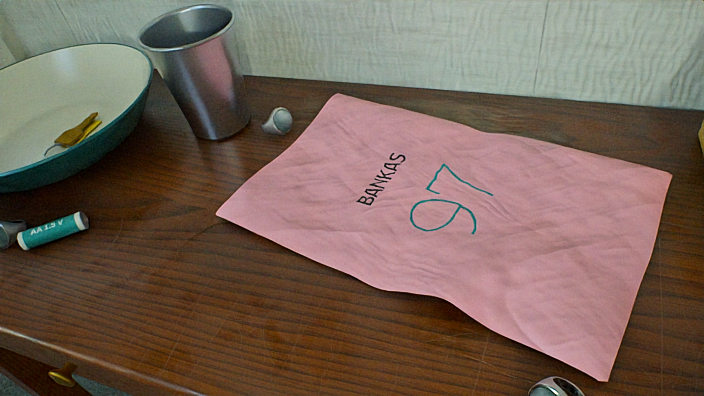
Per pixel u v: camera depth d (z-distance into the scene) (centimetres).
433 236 32.5
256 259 33.7
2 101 49.8
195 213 37.8
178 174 41.5
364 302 30.1
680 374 24.5
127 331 30.7
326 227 34.3
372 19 43.7
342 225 34.2
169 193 39.9
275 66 51.2
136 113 42.8
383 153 39.1
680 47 36.8
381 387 26.1
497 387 25.3
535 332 26.5
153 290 32.8
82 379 120.3
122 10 52.6
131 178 42.0
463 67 44.1
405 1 41.5
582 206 32.4
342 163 39.4
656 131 37.9
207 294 32.0
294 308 30.4
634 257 29.2
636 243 29.9
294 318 29.9
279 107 47.0
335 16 44.7
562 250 29.6
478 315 27.5
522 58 41.7
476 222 32.8
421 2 41.1
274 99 48.2
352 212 35.0
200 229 36.5
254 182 38.1
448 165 37.7
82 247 36.7
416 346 27.6
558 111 41.2
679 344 25.7
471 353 26.9
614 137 38.0
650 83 39.5
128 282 33.6
